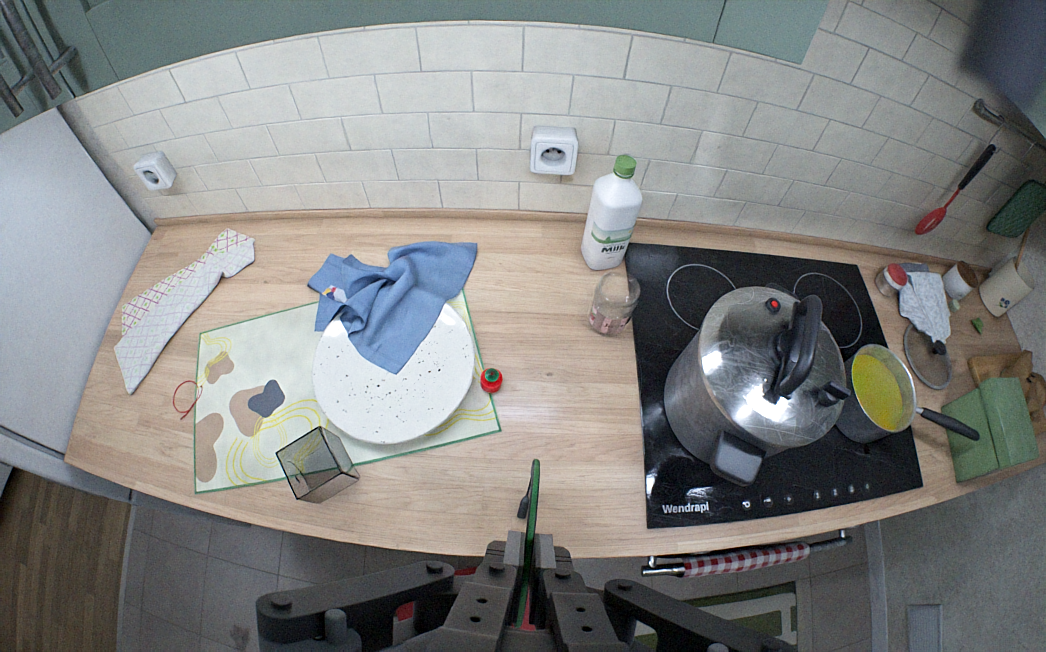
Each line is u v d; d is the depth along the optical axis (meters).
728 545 0.551
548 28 0.508
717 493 0.586
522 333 0.720
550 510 0.578
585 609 0.088
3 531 0.994
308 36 0.497
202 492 0.545
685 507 0.576
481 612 0.082
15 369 0.435
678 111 0.614
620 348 0.712
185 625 1.048
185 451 0.577
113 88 0.492
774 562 0.689
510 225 0.838
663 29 0.226
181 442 0.583
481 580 0.108
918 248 0.834
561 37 0.519
